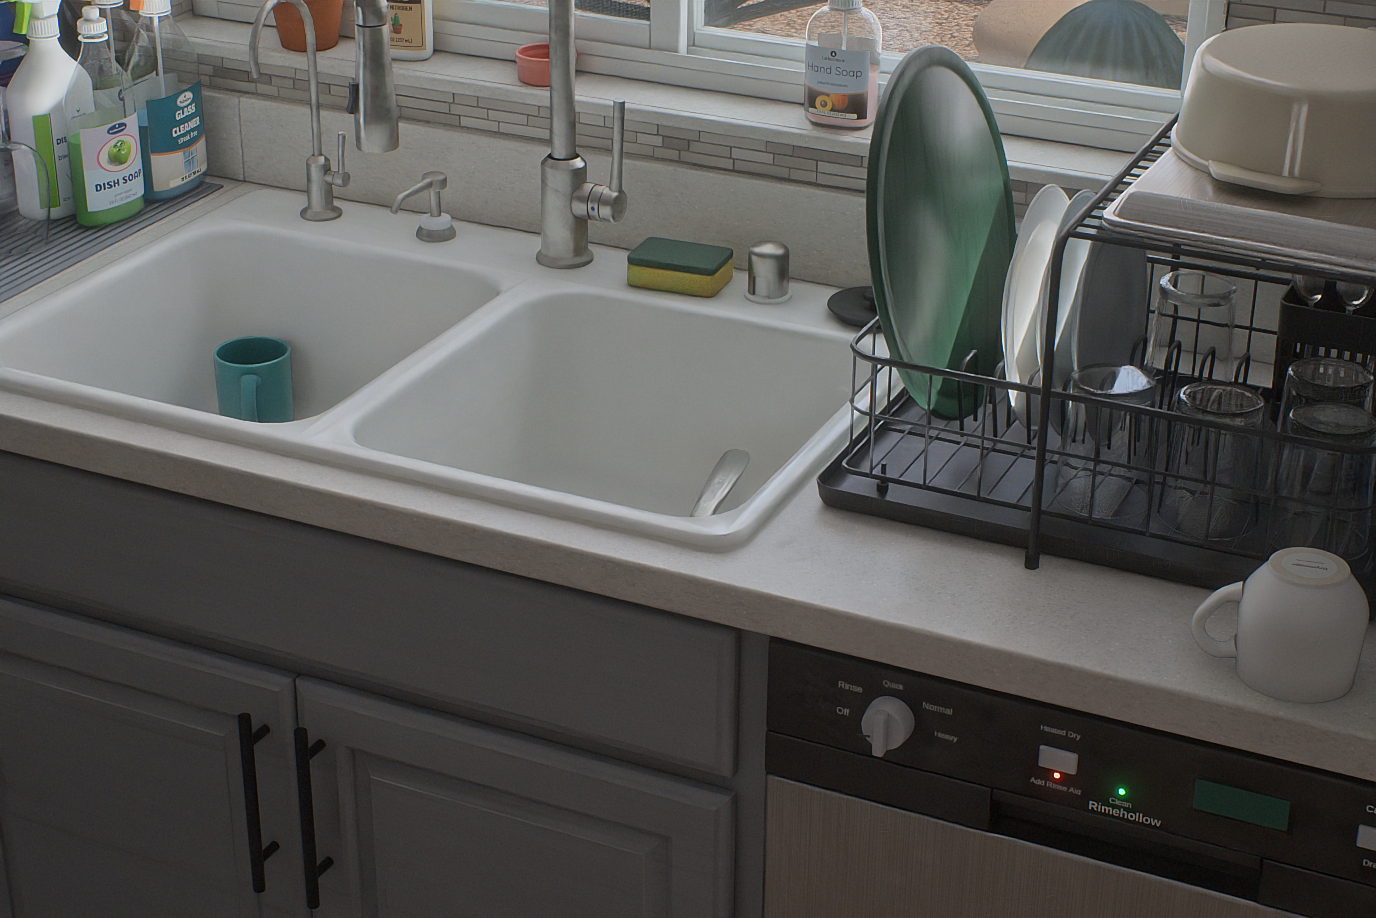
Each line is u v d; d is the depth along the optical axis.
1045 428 1.826
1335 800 1.705
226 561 2.096
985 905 1.881
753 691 1.925
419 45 2.582
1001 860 1.857
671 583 1.873
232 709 2.166
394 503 1.972
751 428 2.351
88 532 2.158
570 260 2.431
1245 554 1.835
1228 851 1.761
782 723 1.894
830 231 2.399
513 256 2.462
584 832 2.043
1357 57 1.809
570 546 1.907
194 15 2.757
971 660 1.780
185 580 2.128
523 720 2.023
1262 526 1.939
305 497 2.006
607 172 2.486
